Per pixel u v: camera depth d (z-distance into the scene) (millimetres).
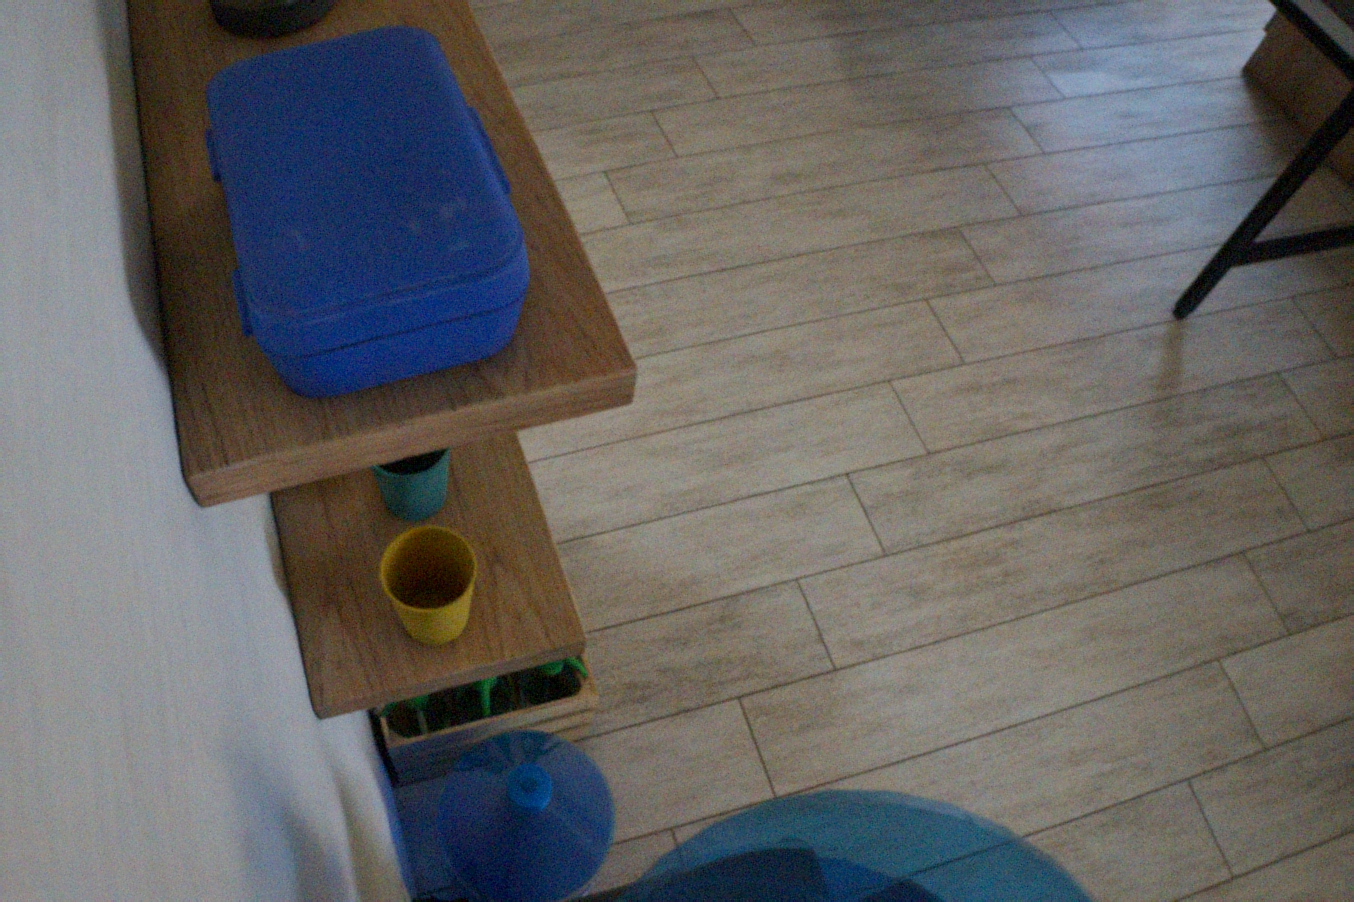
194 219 554
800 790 1744
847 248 2256
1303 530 1874
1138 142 2374
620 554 1961
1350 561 1836
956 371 2091
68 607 264
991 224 2268
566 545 1977
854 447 2027
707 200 2344
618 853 1723
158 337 505
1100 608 1839
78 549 285
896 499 1969
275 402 495
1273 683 1745
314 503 889
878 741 1768
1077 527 1915
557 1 2727
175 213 558
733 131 2445
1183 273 2178
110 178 465
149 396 446
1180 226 2242
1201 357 2072
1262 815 1644
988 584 1878
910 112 2450
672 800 1754
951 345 2122
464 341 472
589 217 2341
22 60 335
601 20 2675
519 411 497
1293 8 1599
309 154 464
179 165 576
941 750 1751
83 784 241
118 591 318
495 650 819
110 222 442
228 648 497
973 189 2321
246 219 450
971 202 2302
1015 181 2327
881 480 1990
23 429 259
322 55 498
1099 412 2026
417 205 444
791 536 1951
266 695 584
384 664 821
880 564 1912
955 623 1850
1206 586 1840
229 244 543
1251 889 1592
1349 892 1570
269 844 471
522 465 890
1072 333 2118
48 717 229
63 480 286
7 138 298
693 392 2109
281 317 430
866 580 1901
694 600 1909
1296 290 2140
